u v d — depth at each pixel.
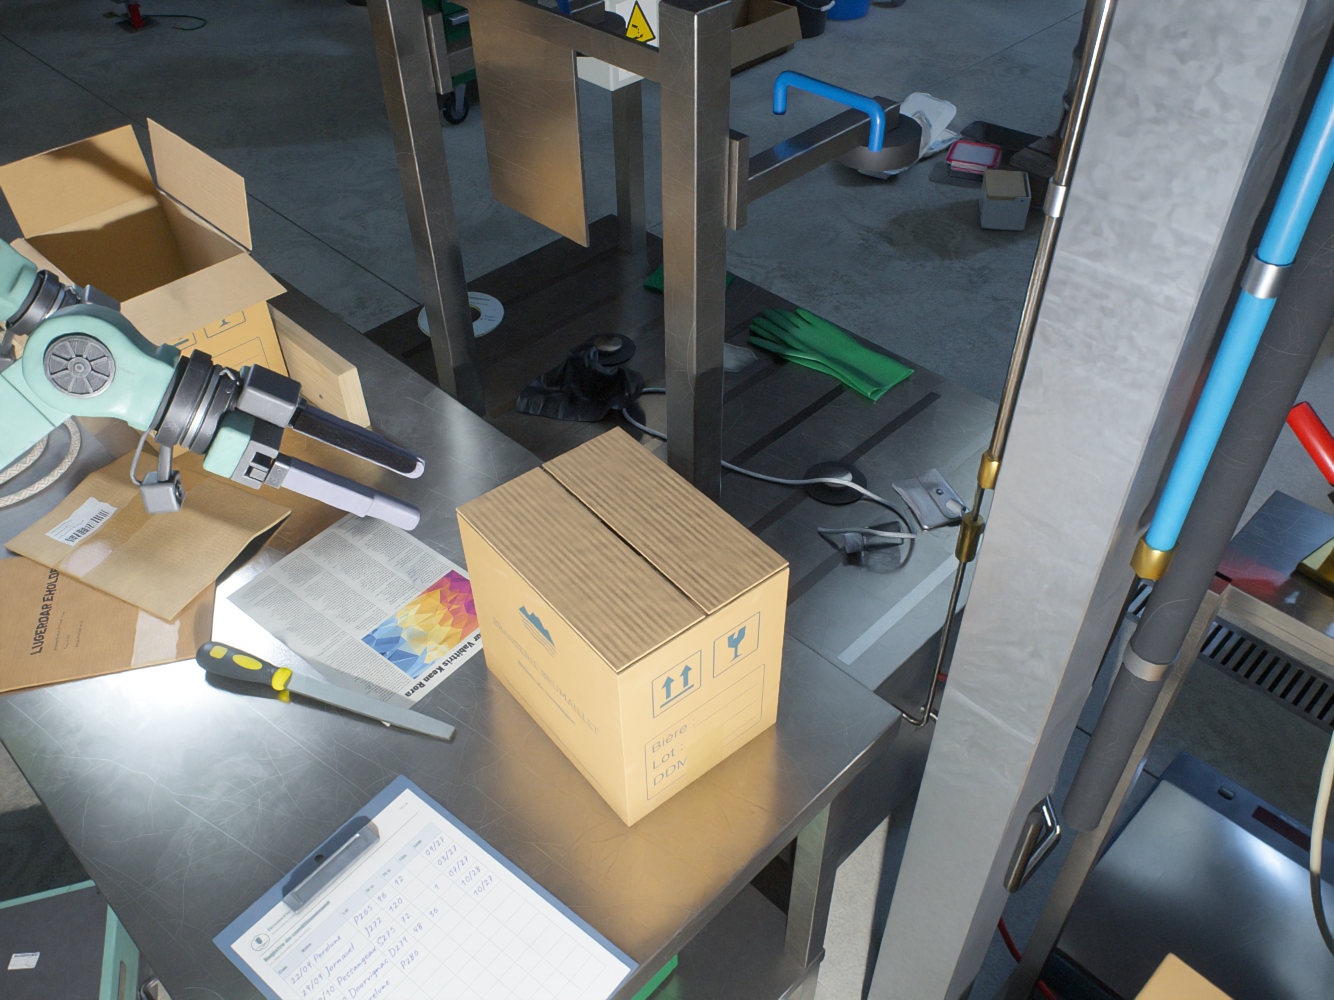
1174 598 0.899
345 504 0.784
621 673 0.932
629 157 2.105
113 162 1.525
